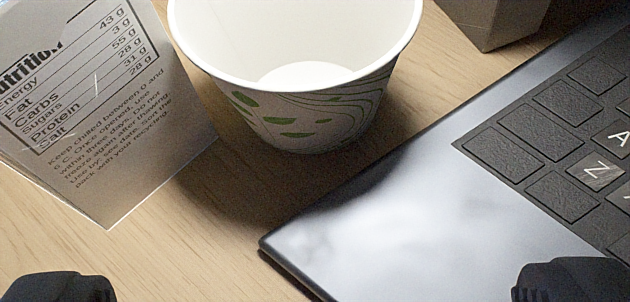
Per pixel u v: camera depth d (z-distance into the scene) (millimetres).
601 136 374
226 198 398
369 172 381
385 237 369
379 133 401
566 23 411
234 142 408
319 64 411
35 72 262
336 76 408
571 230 362
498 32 391
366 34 369
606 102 380
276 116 337
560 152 373
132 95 316
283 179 398
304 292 378
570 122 378
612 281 106
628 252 354
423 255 365
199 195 400
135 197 392
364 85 314
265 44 390
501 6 365
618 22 394
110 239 397
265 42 389
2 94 258
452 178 376
